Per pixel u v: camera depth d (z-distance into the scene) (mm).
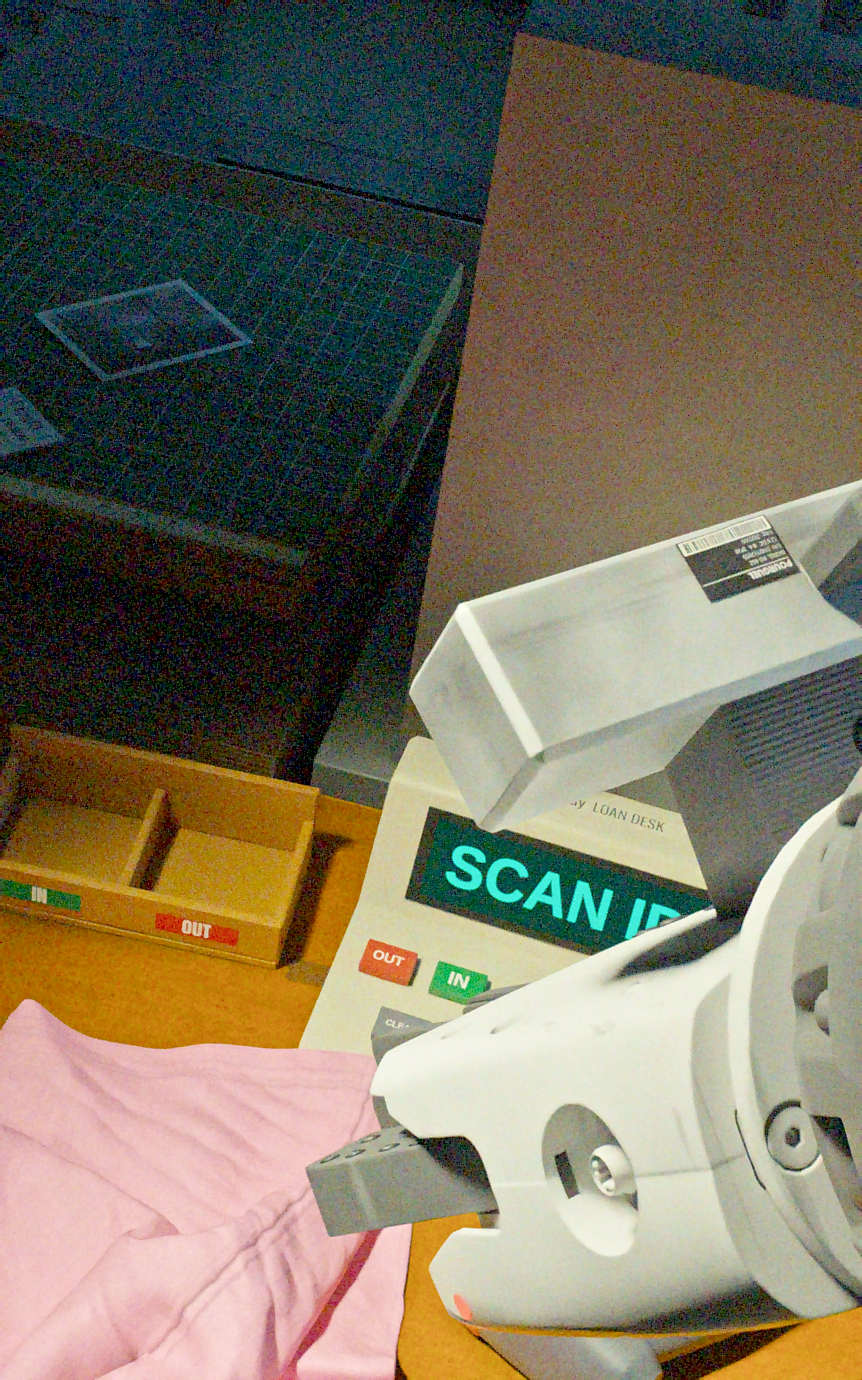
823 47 988
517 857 1070
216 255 1612
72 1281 933
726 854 293
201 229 1641
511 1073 293
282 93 3460
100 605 1322
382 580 1657
